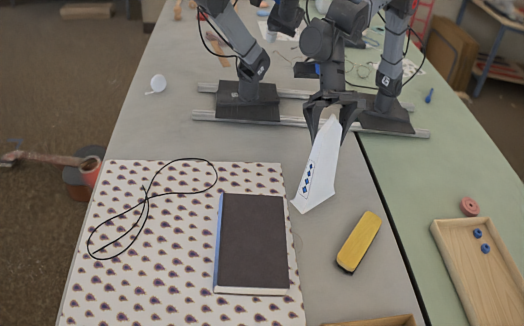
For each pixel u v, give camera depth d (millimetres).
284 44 1444
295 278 679
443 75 3111
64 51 2771
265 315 616
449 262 723
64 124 2077
